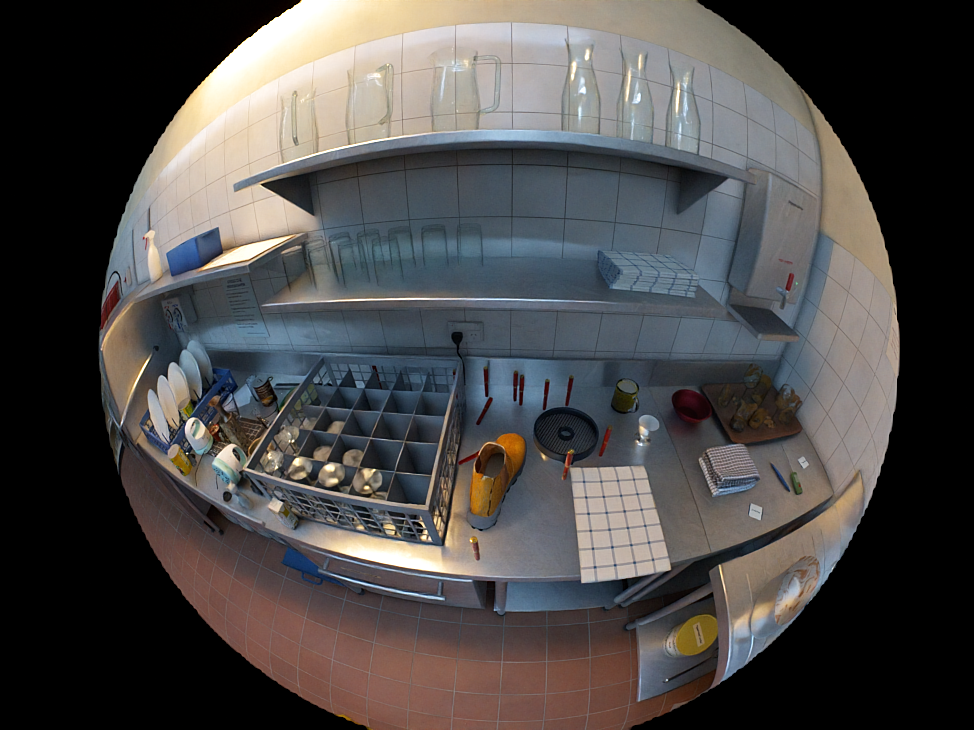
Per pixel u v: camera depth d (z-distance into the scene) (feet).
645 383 3.706
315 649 2.610
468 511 2.276
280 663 1.892
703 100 1.871
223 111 1.788
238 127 2.015
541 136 1.546
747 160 2.123
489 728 1.705
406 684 2.459
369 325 3.476
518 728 1.695
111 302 2.638
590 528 2.234
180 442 2.577
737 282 2.703
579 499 2.474
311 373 2.963
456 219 2.785
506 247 2.922
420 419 2.707
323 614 3.285
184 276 2.185
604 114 2.147
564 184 2.553
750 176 1.477
